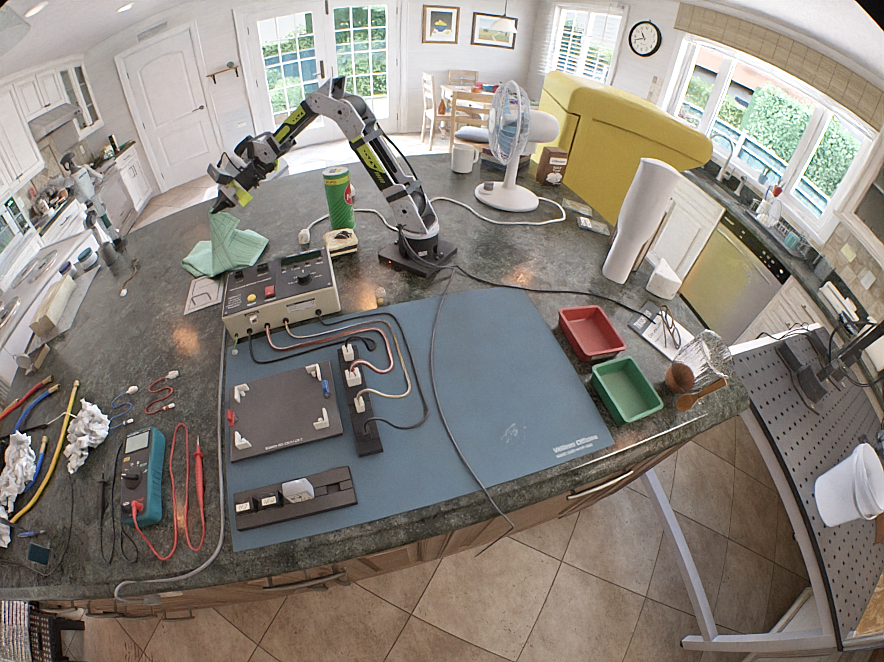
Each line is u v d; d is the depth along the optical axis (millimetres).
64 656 843
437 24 2384
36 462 491
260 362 623
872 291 857
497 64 2998
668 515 1190
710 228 1612
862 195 585
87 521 451
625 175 1153
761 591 1184
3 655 481
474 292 735
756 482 1490
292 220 893
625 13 1400
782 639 592
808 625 776
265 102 2765
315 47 2346
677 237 1913
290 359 634
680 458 1559
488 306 715
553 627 1192
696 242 1773
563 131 1049
